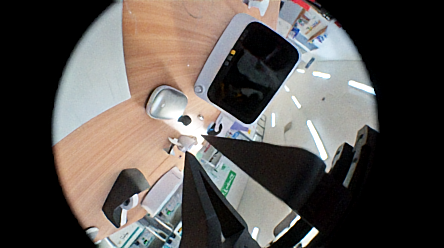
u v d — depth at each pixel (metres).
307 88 2.634
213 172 2.824
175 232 1.252
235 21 0.140
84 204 0.070
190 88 0.223
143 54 0.079
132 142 0.150
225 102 0.221
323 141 1.241
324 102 1.580
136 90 0.103
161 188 0.404
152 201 0.363
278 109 4.514
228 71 0.190
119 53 0.050
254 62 0.170
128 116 0.114
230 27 0.149
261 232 1.185
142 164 0.222
